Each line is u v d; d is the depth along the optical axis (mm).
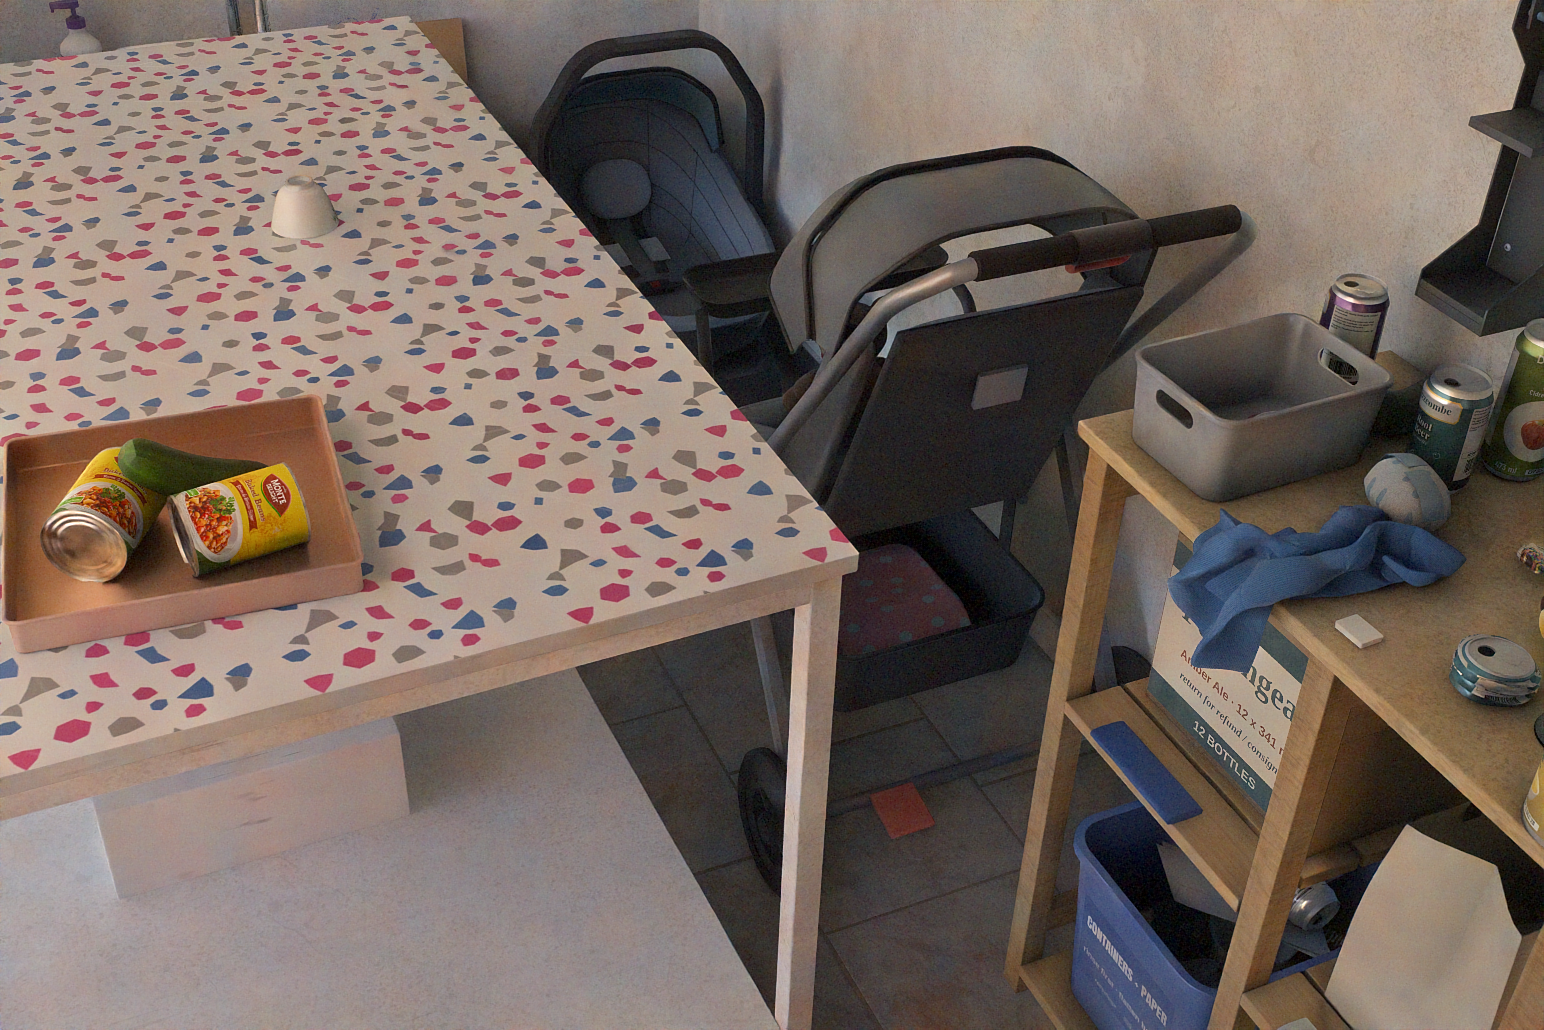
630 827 2194
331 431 1693
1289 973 1905
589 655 1493
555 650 1460
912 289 1798
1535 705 1449
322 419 1651
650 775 2597
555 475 1642
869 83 3023
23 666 1393
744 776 2393
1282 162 2069
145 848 2044
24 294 1900
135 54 2498
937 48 2776
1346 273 1828
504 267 1989
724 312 2464
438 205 2118
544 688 2408
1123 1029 2091
